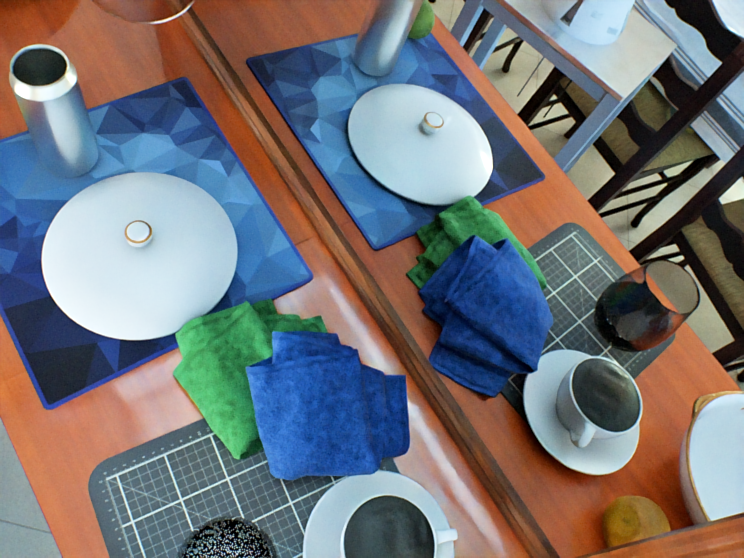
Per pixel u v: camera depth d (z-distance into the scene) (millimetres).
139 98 940
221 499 736
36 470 722
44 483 717
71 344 781
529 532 751
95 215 822
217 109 958
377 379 802
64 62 774
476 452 780
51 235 818
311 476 762
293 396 735
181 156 911
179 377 774
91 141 842
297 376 741
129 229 790
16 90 733
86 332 790
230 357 773
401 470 784
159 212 835
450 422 799
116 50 973
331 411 747
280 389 736
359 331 849
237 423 739
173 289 799
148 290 792
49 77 798
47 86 729
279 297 851
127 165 892
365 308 864
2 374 758
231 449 743
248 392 756
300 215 906
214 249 834
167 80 965
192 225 837
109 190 845
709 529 527
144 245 796
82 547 698
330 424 745
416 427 809
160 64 975
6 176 857
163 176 878
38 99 733
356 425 753
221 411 746
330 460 735
